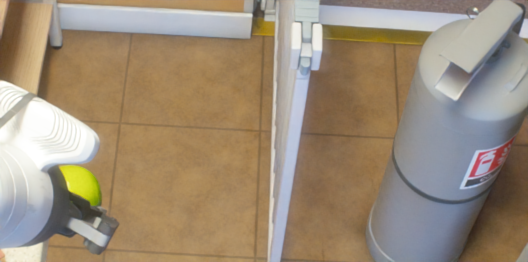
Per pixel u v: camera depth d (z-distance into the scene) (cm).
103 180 216.3
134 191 215.3
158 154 220.5
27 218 68.7
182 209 213.6
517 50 162.4
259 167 220.0
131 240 209.1
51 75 230.2
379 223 200.6
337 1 246.0
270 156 221.6
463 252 211.3
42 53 213.0
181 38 237.6
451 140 164.4
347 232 212.5
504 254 211.5
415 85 165.8
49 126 71.3
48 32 217.4
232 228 211.8
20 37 215.0
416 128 169.6
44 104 72.0
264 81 232.2
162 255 207.7
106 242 79.5
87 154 71.3
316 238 211.4
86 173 88.7
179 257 207.6
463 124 159.8
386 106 230.2
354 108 229.5
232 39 238.1
